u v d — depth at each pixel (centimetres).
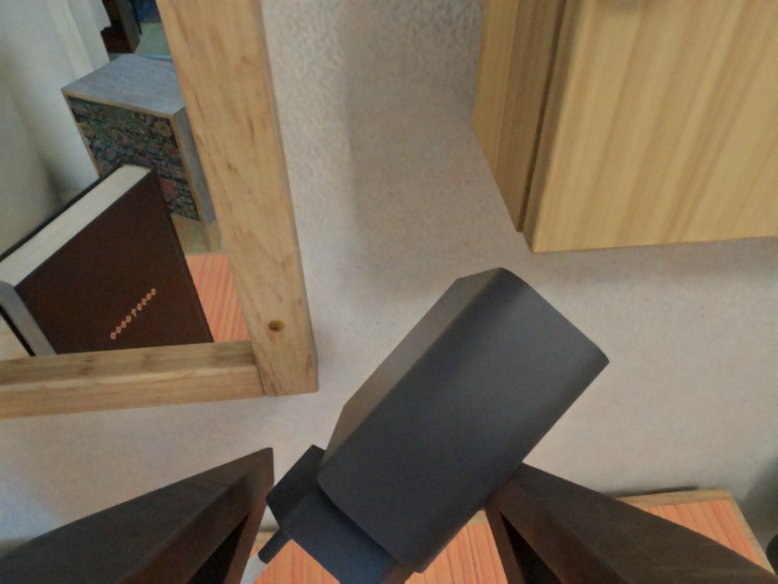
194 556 9.2
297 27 20.9
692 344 36.5
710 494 47.6
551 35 14.5
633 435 43.8
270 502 12.7
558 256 30.1
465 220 27.9
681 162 16.0
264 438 39.5
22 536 46.1
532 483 11.0
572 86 14.1
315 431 39.4
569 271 30.9
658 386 39.5
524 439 11.0
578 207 16.7
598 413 41.2
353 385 36.2
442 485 10.9
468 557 44.1
